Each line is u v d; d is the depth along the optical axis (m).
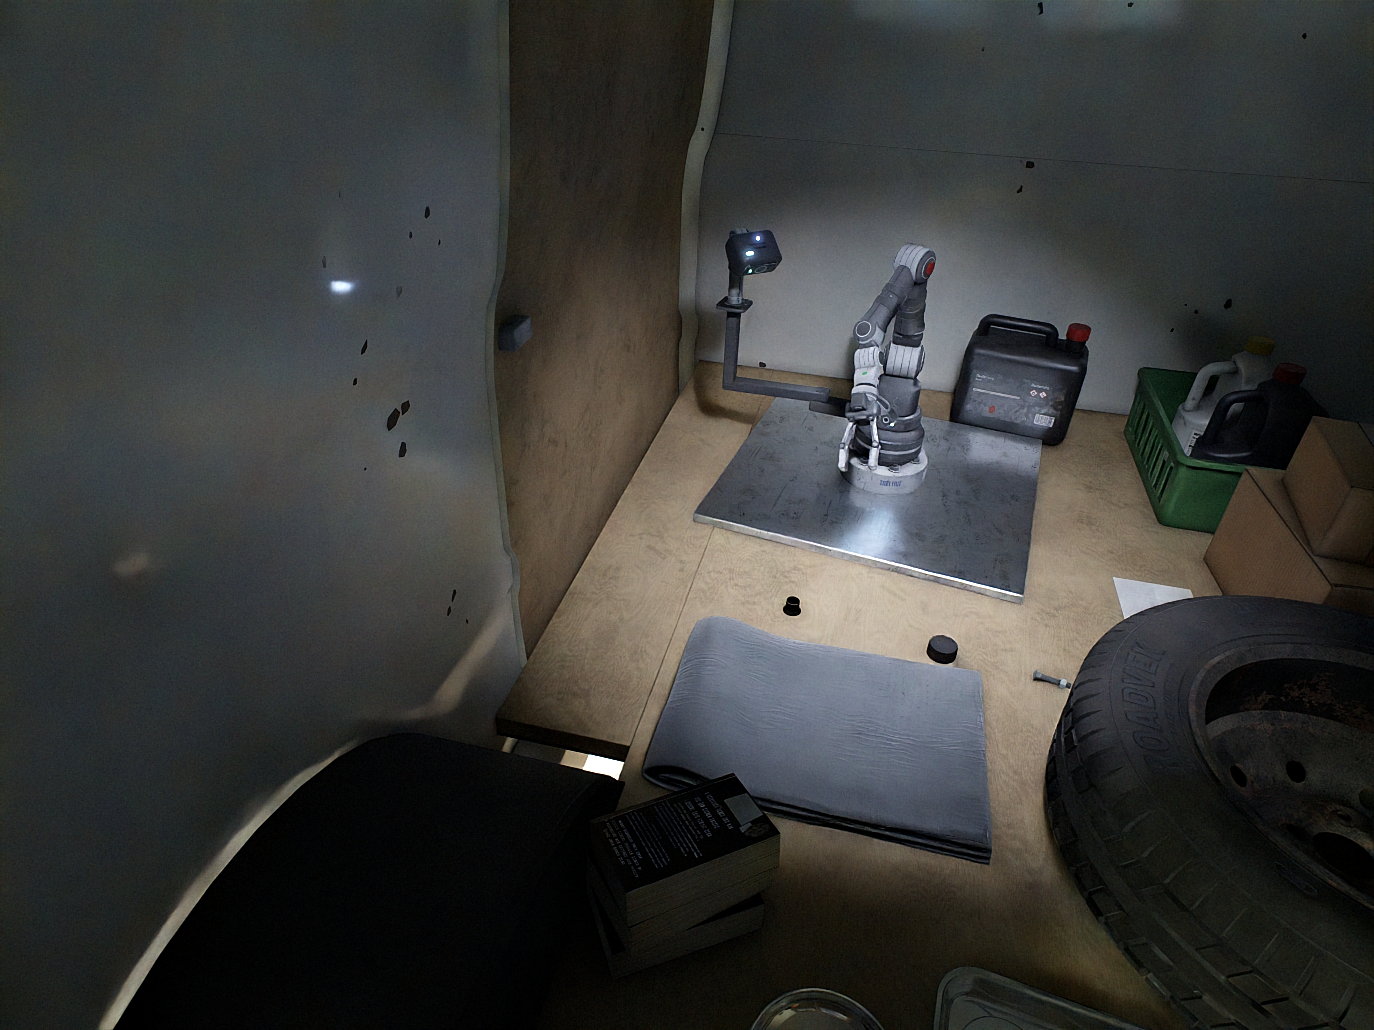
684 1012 0.886
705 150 1.948
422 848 0.816
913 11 1.728
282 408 0.707
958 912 0.988
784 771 1.098
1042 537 1.623
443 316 0.965
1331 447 1.285
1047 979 0.929
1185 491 1.616
